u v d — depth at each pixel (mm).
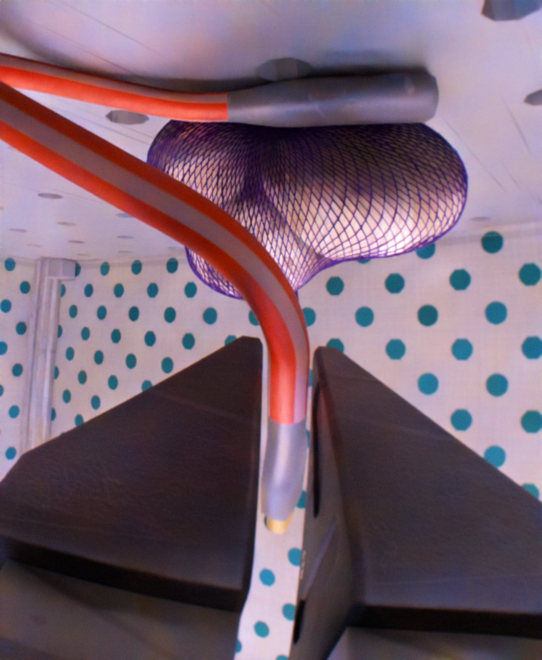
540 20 94
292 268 131
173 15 109
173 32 115
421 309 295
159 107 135
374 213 113
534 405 237
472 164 181
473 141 160
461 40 106
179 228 72
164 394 76
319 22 106
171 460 60
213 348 391
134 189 71
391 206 112
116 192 71
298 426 93
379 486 55
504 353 256
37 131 73
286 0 100
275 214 126
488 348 263
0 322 498
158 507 51
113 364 457
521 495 51
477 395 260
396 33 107
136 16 110
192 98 134
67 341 505
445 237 295
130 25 114
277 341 85
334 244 122
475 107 136
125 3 106
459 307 280
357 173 117
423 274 299
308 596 61
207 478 57
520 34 100
